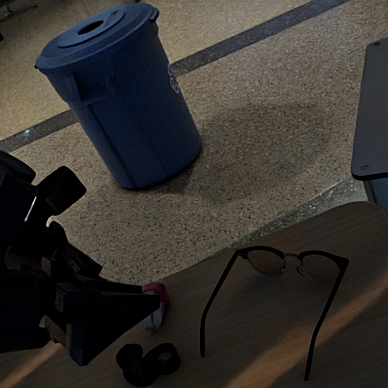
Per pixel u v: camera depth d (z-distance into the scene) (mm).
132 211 2762
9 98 5017
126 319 462
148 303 473
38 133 4073
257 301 726
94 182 3152
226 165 2757
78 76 2524
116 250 2557
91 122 2679
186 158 2860
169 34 4679
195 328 731
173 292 801
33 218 660
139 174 2826
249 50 3762
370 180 862
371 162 855
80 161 3434
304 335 656
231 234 2328
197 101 3456
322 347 634
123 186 2950
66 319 409
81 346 378
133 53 2526
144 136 2711
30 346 432
